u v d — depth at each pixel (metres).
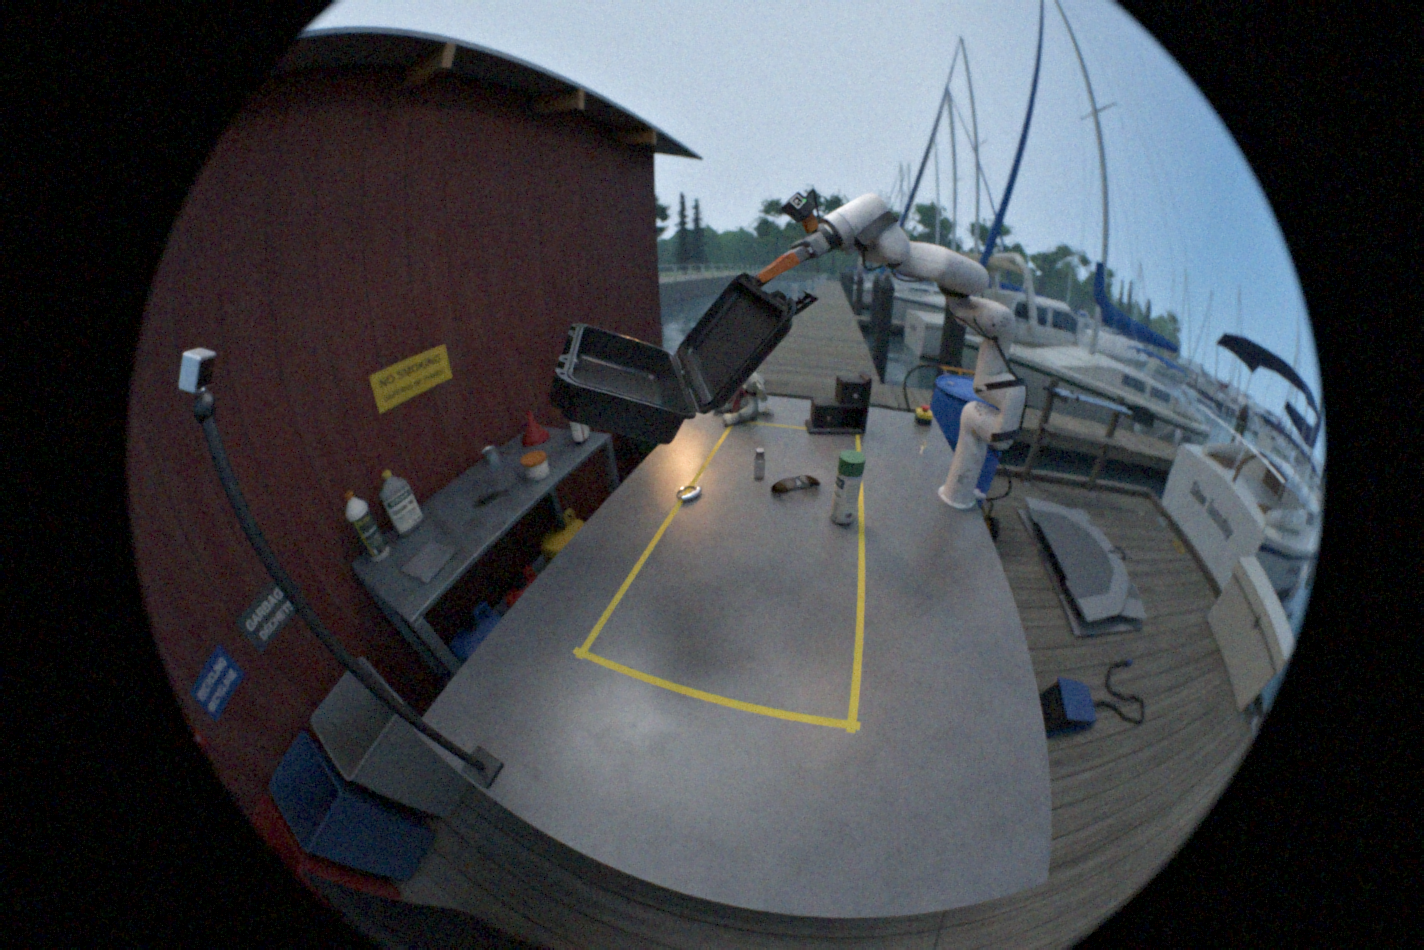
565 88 0.997
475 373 1.314
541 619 0.670
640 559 0.842
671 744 0.462
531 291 1.532
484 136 0.930
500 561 1.559
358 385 0.792
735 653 0.621
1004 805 0.273
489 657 0.568
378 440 0.902
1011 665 0.507
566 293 1.784
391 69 0.335
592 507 2.346
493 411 1.450
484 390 1.380
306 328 0.547
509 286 1.388
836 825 0.328
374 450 0.888
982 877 0.173
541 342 1.682
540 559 1.792
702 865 0.284
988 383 0.784
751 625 0.677
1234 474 1.190
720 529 0.938
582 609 0.703
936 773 0.368
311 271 0.500
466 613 1.329
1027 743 0.355
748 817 0.353
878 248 0.605
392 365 0.915
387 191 0.655
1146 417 1.709
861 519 0.954
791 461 1.236
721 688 0.557
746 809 0.365
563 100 1.044
